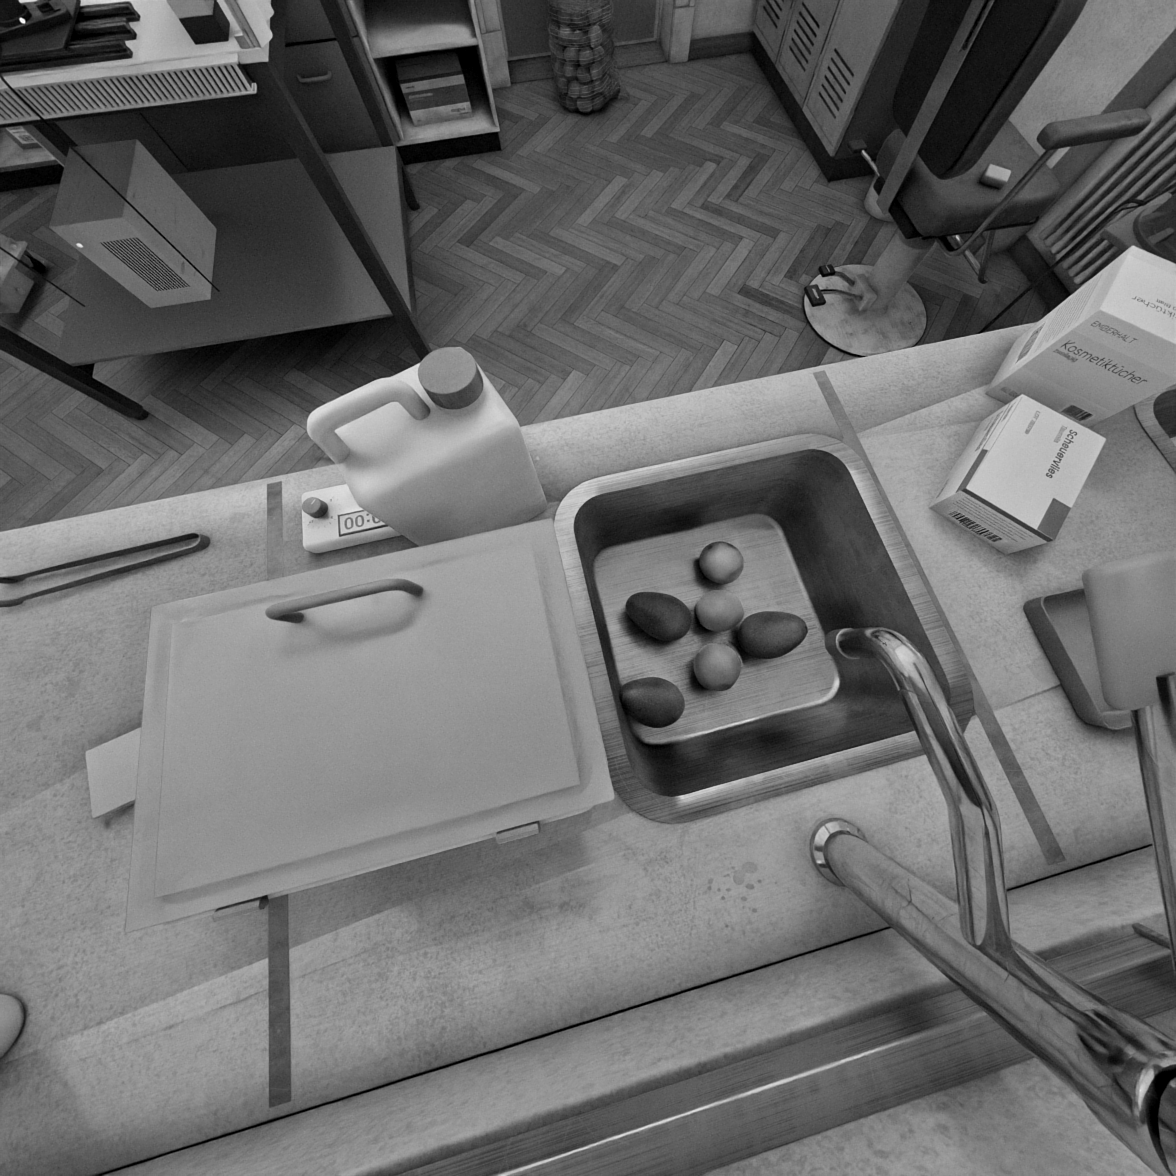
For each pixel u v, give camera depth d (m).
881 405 0.489
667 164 1.957
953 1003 0.256
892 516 0.447
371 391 0.250
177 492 1.440
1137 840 0.357
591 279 1.740
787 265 1.768
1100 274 0.425
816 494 0.525
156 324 1.361
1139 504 0.452
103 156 1.214
